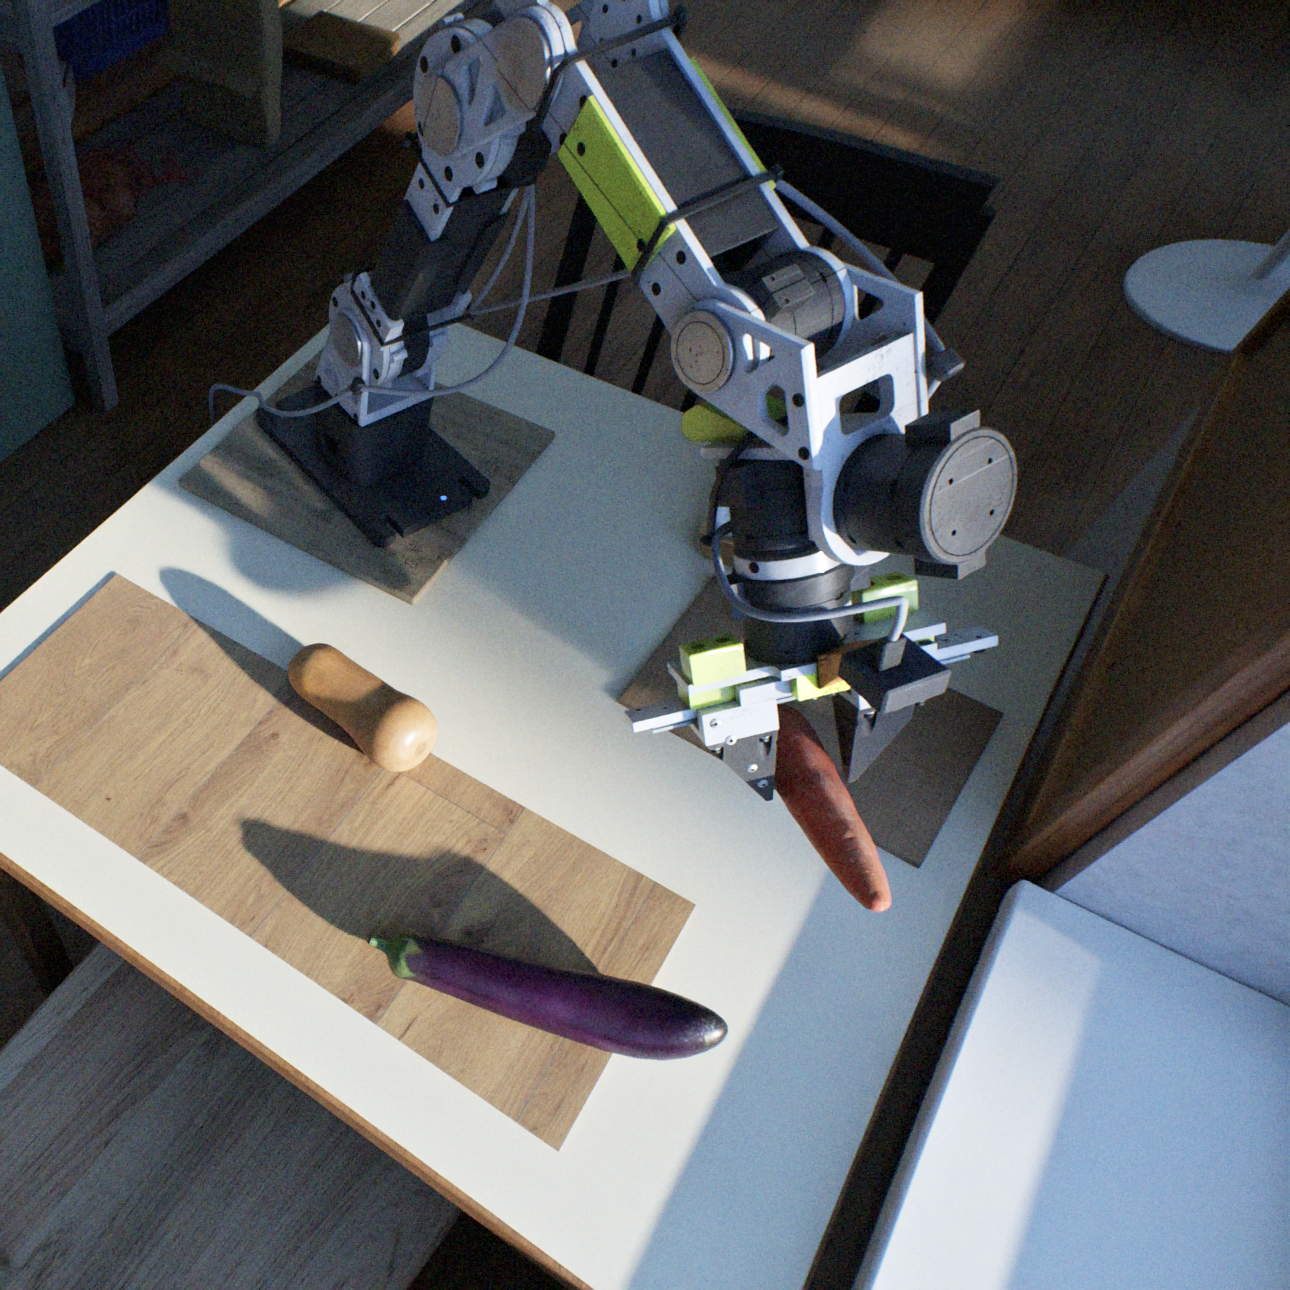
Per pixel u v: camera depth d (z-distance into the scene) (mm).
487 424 1032
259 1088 975
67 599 928
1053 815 734
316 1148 945
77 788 816
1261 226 2452
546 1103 676
